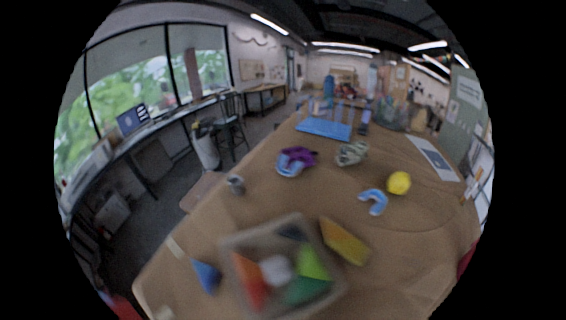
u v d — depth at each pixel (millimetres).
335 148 458
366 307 82
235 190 305
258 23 2722
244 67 3042
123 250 610
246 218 265
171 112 1673
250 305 116
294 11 2690
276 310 110
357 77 6877
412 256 118
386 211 228
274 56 4213
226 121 1709
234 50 2519
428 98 2553
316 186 323
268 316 101
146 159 1494
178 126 1989
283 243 201
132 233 854
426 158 350
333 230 210
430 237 122
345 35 3264
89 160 388
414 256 115
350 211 251
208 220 260
